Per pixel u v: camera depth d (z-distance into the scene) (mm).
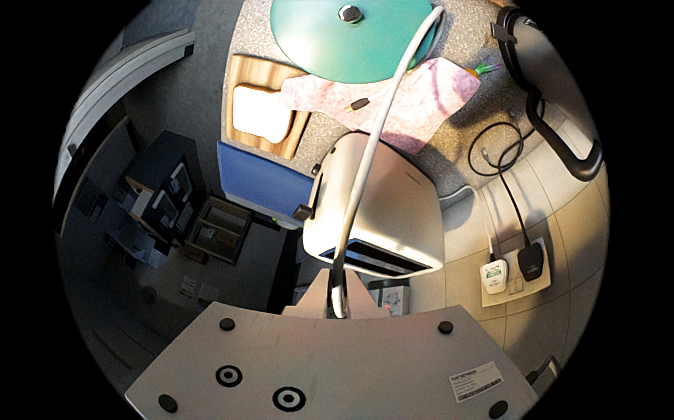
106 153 736
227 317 53
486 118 189
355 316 71
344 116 260
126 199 1261
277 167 386
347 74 149
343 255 119
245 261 2374
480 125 205
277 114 249
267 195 494
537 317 97
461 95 156
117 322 539
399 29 92
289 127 275
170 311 1478
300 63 143
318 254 285
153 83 703
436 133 252
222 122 293
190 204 1876
